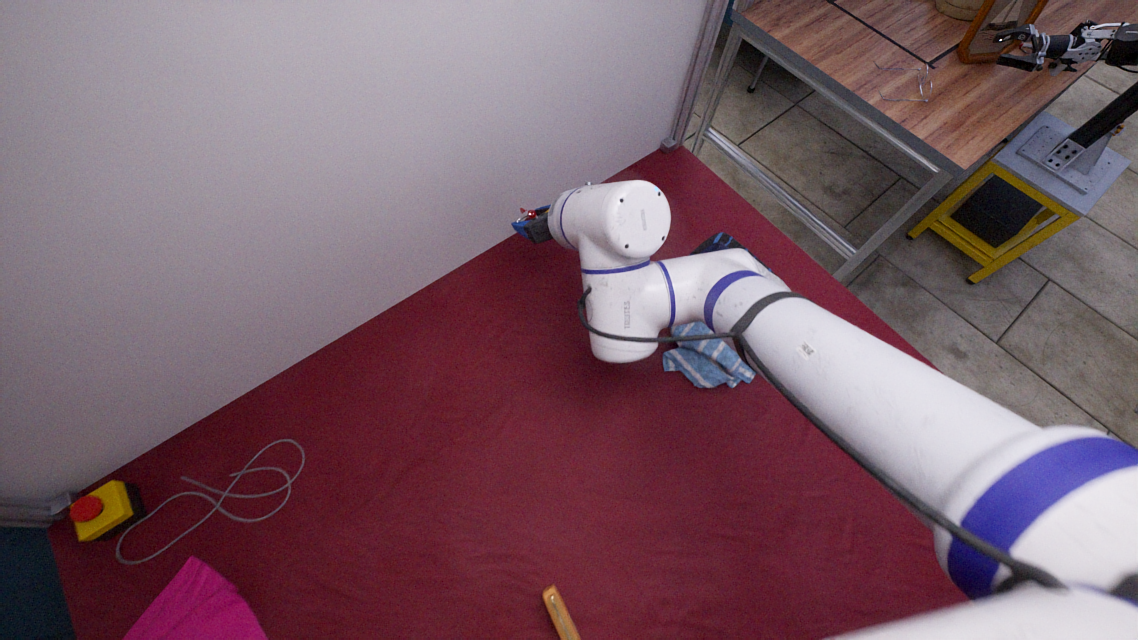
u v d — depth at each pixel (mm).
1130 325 1901
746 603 805
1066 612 193
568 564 824
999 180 1890
